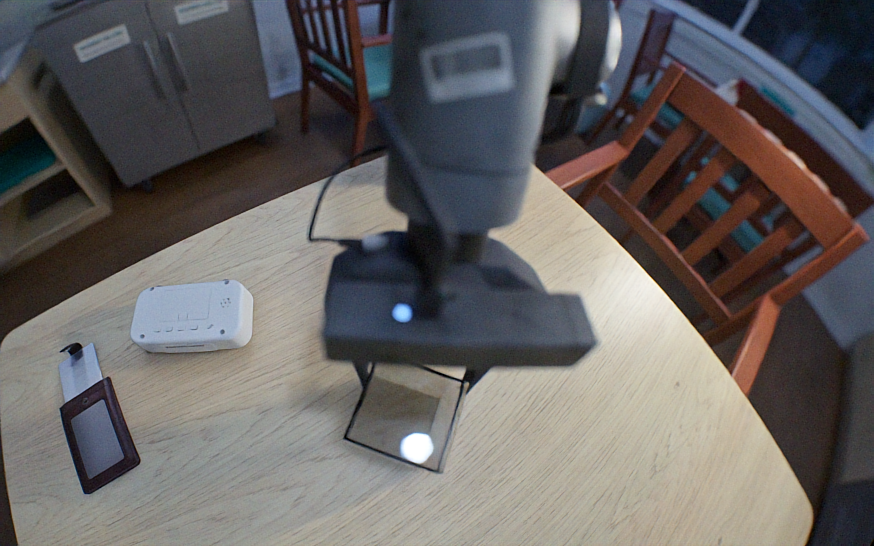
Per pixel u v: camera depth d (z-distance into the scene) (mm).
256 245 414
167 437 286
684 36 1308
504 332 126
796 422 749
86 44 828
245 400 310
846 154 689
